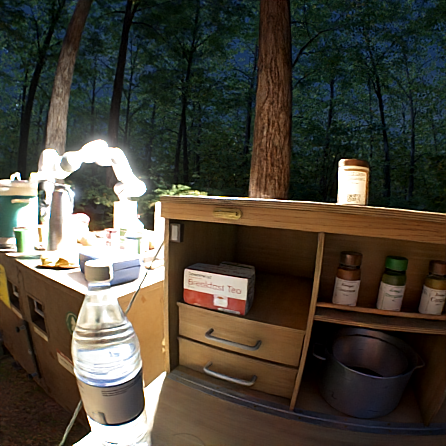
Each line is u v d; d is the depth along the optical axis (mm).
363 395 342
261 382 442
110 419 229
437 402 274
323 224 332
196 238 561
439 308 303
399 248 376
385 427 306
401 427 296
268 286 636
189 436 323
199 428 343
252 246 795
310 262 721
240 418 372
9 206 948
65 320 652
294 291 601
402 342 433
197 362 503
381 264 392
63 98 3886
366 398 339
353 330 518
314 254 714
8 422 694
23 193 1002
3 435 604
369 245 400
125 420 238
